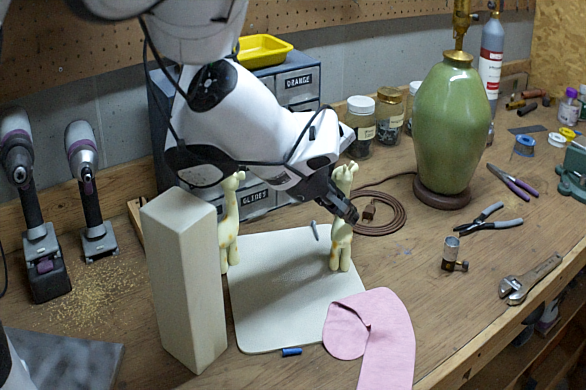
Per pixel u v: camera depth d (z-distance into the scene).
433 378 0.627
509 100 1.522
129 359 0.647
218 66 0.569
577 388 1.605
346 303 0.730
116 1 0.269
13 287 0.749
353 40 1.166
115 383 0.609
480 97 0.880
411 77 1.330
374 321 0.711
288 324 0.713
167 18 0.408
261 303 0.749
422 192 0.995
